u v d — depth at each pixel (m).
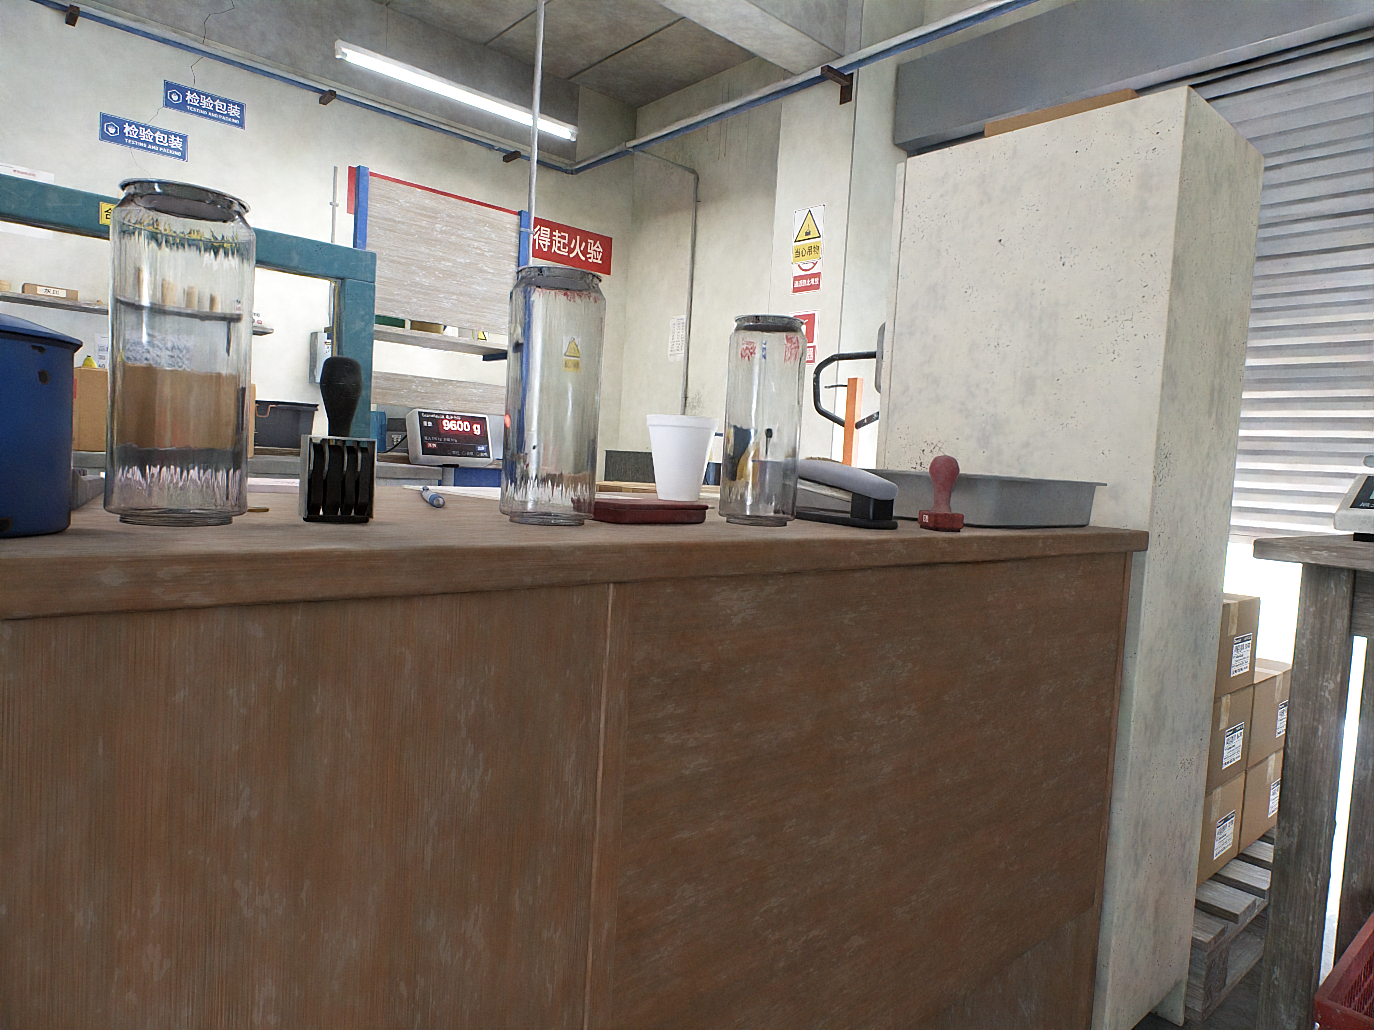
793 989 0.664
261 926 0.396
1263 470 3.086
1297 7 2.912
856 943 0.715
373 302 2.199
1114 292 1.092
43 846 0.339
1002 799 0.866
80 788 0.345
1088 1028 1.058
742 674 0.597
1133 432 1.073
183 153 4.190
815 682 0.652
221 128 4.291
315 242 2.094
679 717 0.561
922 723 0.756
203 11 4.200
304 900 0.408
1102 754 1.024
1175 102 1.040
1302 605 1.015
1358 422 2.886
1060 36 3.524
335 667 0.409
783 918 0.649
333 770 0.413
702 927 0.591
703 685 0.573
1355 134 2.932
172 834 0.369
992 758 0.845
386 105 4.690
